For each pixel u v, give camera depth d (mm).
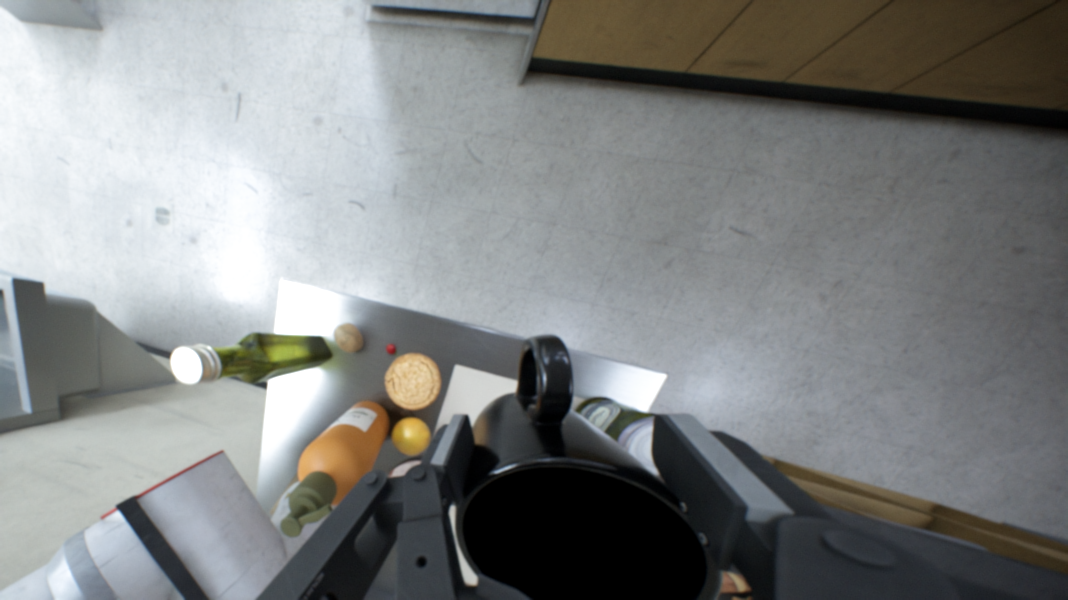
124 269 1501
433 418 375
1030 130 760
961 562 396
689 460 58
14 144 1464
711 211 939
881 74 699
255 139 1199
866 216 865
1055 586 380
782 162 876
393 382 340
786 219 904
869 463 1008
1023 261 818
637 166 952
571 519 126
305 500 186
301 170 1189
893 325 909
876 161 833
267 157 1206
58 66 1311
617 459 73
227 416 989
